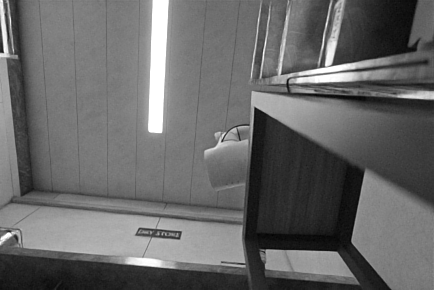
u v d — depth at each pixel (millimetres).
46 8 2125
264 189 659
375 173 125
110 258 903
